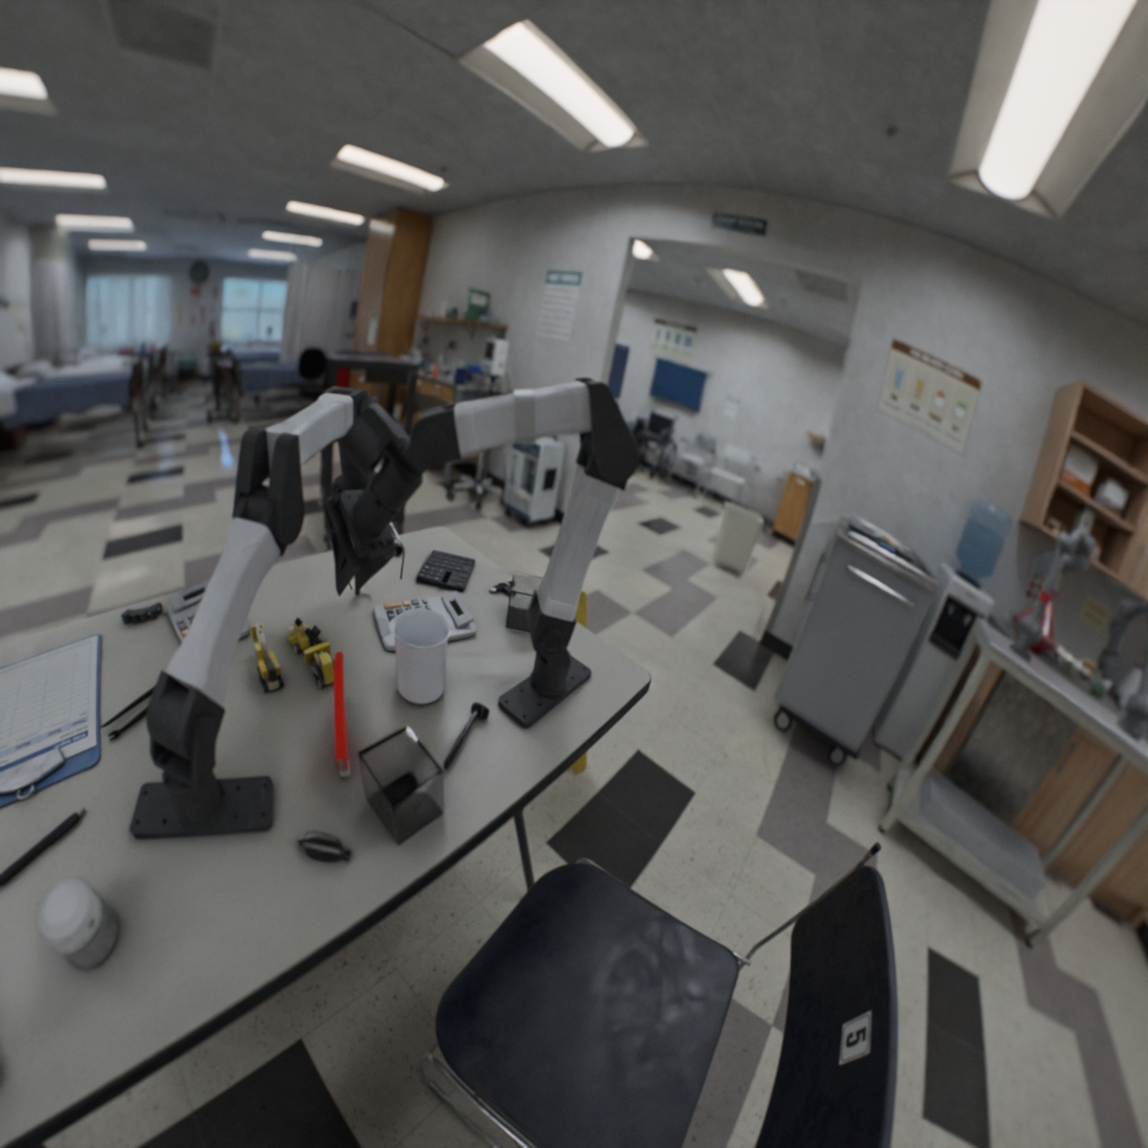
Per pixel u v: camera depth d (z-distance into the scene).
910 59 0.686
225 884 0.281
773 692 2.292
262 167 2.435
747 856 1.314
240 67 1.115
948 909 1.067
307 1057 0.507
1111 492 1.004
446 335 4.416
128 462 2.544
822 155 1.477
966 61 0.557
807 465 5.535
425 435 0.482
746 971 0.932
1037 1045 0.516
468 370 3.745
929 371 1.754
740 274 4.139
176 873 0.257
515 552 3.042
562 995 0.523
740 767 1.721
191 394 5.489
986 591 1.718
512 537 3.256
